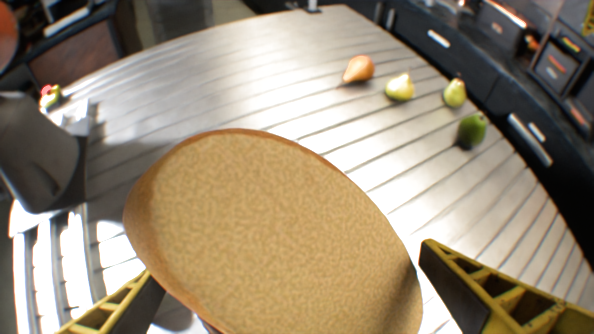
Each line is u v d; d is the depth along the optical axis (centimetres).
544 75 64.9
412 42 109.8
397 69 75.1
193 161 7.1
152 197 6.6
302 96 65.8
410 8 98.4
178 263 6.4
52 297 31.0
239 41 82.2
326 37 84.5
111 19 107.6
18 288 29.8
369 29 90.6
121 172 51.6
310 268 7.8
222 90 67.2
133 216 6.8
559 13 45.3
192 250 6.6
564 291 33.3
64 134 46.3
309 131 58.8
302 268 7.7
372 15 125.5
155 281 8.6
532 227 44.3
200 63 74.5
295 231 7.9
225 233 7.1
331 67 73.5
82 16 94.5
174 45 82.5
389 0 109.3
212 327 8.1
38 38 95.8
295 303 7.4
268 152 8.0
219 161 7.4
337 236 8.4
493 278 6.1
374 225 9.0
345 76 66.3
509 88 72.1
